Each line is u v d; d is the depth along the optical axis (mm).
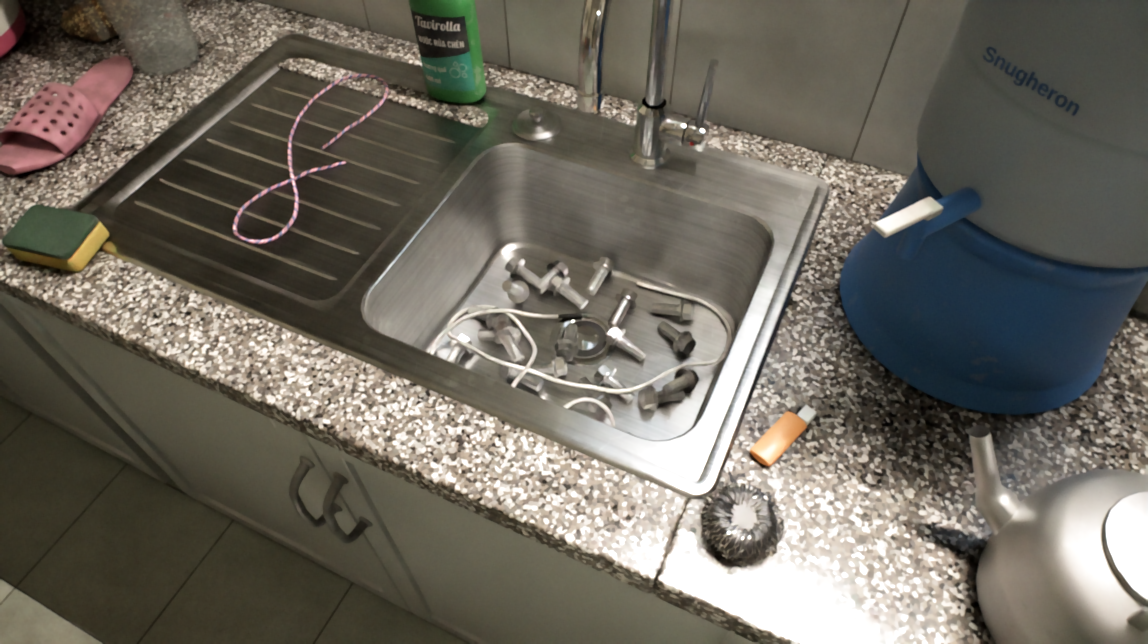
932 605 619
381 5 1117
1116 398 736
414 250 901
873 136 920
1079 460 696
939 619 612
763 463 697
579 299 1028
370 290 843
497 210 1058
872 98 884
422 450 718
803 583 633
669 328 991
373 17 1143
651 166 951
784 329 797
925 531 658
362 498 901
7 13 1111
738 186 931
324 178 961
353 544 1119
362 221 912
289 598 1428
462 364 985
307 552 1358
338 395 758
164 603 1426
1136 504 529
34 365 1246
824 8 832
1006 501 597
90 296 846
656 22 812
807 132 957
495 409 739
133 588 1444
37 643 1384
